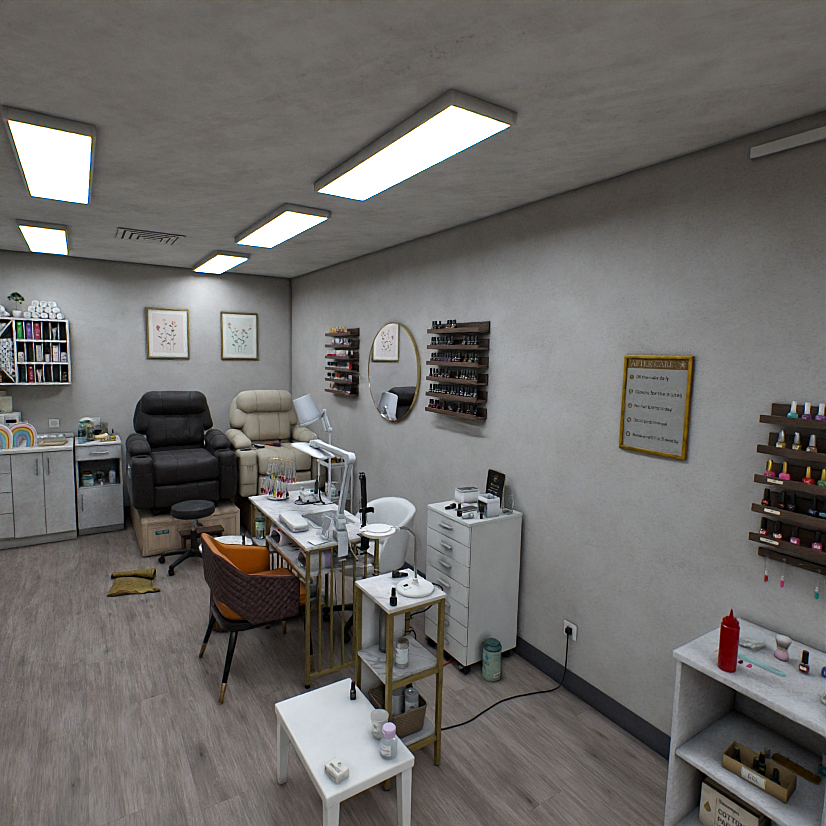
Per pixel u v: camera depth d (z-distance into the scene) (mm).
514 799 2156
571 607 2835
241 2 1312
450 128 1918
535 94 1740
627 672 2553
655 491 2394
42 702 2674
